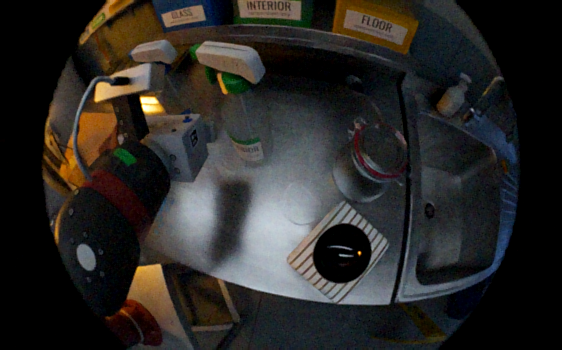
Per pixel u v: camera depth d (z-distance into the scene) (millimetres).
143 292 456
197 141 228
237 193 408
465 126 481
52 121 381
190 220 387
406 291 322
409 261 348
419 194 405
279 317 1029
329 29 330
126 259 104
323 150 440
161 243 366
